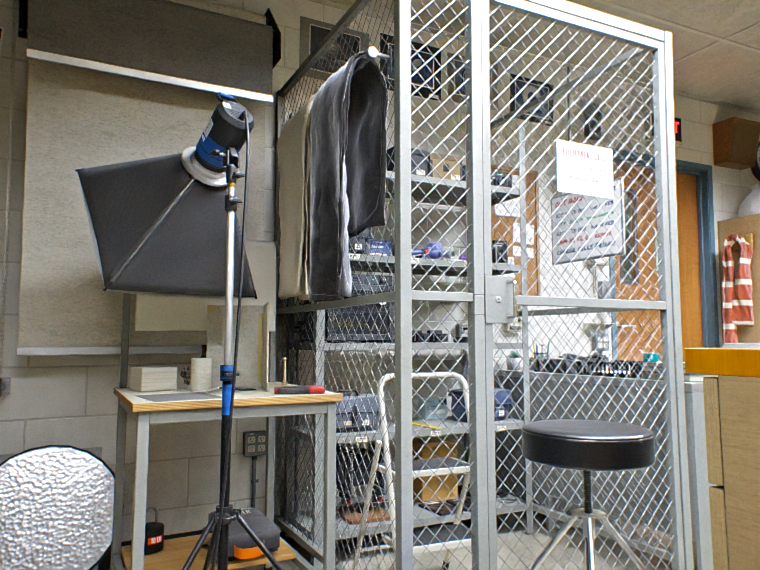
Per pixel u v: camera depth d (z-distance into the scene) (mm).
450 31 3454
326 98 2056
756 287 4191
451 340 3374
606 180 2254
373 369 3148
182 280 1948
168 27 2549
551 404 3033
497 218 3357
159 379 2147
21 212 2498
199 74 2591
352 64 1954
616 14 3295
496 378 3255
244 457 2823
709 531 2352
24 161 2516
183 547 2269
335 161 1987
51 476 2443
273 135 2997
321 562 2298
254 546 2126
